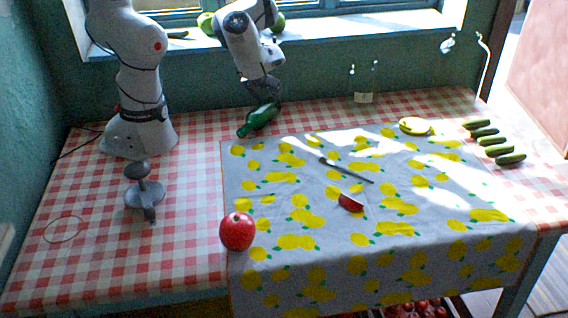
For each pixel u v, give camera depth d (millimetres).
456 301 1516
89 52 1342
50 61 1269
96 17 1032
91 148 1259
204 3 1433
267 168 1169
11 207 983
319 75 1447
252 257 927
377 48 1424
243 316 974
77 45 1255
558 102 2409
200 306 1199
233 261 920
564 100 2353
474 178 1122
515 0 1387
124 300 883
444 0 1511
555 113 2432
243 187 1109
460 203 1049
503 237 968
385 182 1115
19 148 1052
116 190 1110
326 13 1508
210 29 1359
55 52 1256
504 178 1121
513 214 1017
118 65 1311
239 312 963
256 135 1297
